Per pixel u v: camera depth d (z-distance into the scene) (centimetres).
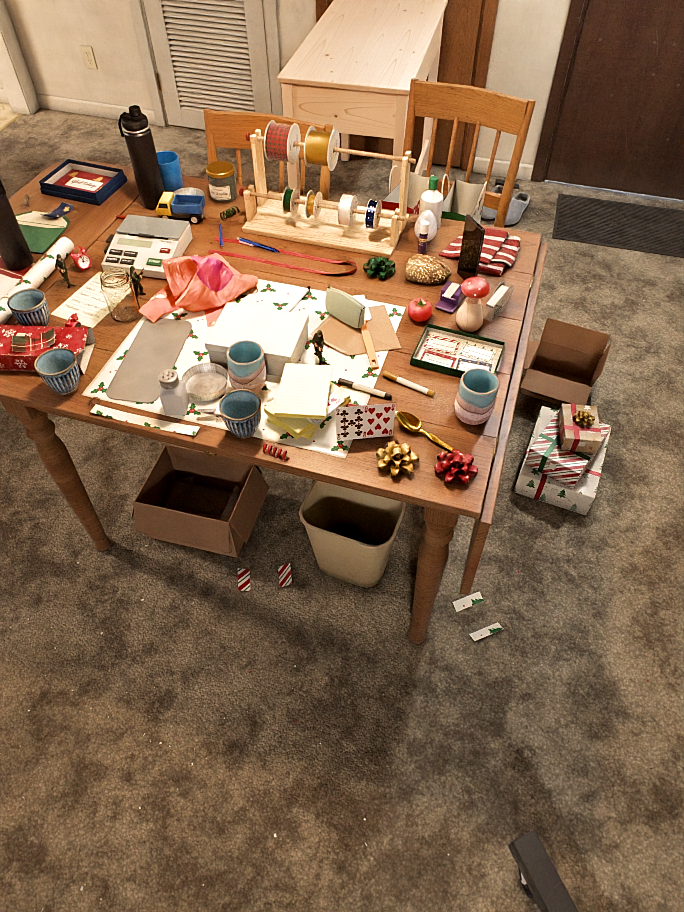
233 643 186.3
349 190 342.1
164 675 180.6
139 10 342.9
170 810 159.5
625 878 150.3
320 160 170.6
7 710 174.8
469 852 153.7
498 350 151.2
